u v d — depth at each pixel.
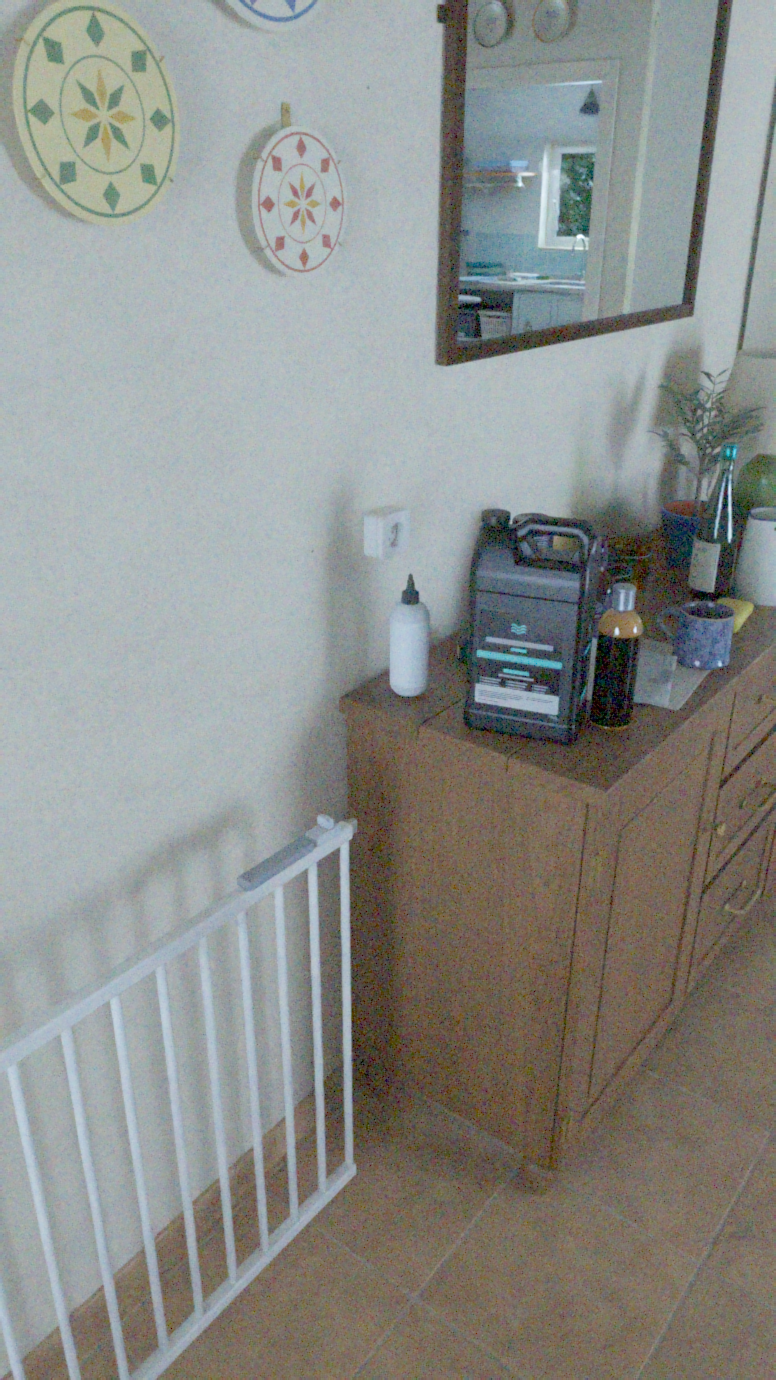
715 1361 1.553
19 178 1.002
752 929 2.466
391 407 1.556
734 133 2.247
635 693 1.628
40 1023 1.127
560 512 2.079
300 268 1.297
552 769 1.427
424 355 1.586
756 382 2.175
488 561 1.420
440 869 1.639
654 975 1.852
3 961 1.249
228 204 1.211
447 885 1.641
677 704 1.604
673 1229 1.751
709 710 1.631
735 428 2.052
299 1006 1.802
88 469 1.156
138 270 1.138
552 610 1.411
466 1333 1.589
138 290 1.145
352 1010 1.910
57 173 1.006
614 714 1.512
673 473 2.487
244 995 1.410
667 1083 2.038
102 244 1.094
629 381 2.167
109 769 1.302
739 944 2.416
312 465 1.451
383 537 1.566
